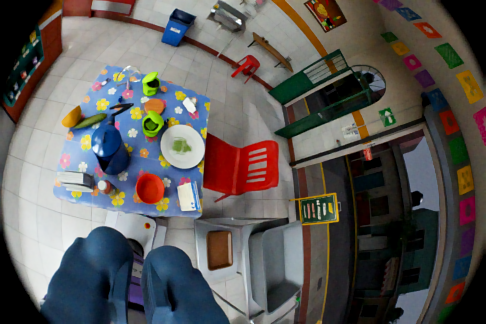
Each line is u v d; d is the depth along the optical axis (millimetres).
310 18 1339
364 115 1741
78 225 546
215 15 1165
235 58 2217
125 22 962
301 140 2648
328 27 1410
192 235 1229
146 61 1240
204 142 734
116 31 885
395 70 1202
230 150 1255
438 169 745
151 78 482
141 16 1011
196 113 741
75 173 237
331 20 1265
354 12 962
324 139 2278
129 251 51
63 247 358
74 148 293
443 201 602
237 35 1753
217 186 1071
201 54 1901
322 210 2028
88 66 689
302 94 2850
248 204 1790
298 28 1559
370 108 1656
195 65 1765
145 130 488
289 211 2336
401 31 606
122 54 1003
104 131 280
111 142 294
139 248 681
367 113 1700
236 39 1830
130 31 1050
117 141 313
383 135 1432
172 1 966
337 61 2063
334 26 1356
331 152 2078
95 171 354
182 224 1200
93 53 703
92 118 338
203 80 1802
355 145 1775
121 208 401
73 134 291
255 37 1612
